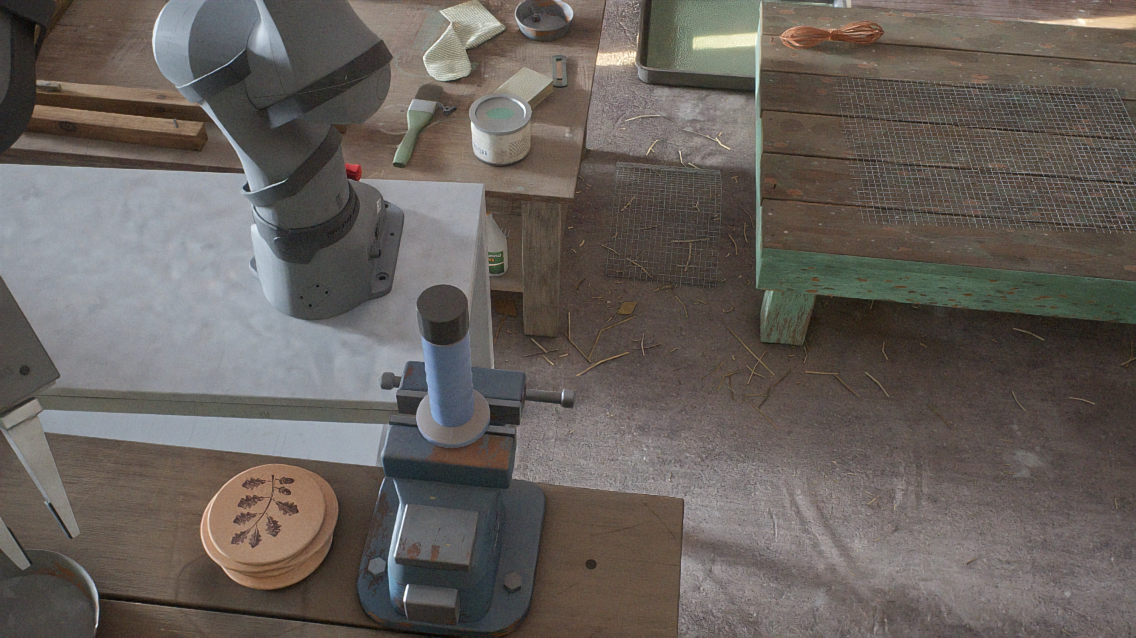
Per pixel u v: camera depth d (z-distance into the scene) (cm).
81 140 205.7
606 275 243.2
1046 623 190.4
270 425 175.7
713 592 193.0
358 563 95.7
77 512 98.5
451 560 85.3
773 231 207.7
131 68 220.6
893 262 203.9
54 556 92.9
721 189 252.0
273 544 92.9
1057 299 206.9
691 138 275.0
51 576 93.9
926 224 209.8
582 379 223.7
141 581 94.2
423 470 87.8
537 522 96.9
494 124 198.5
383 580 92.9
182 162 202.2
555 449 212.3
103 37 227.4
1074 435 216.9
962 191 215.9
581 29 232.7
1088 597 193.8
